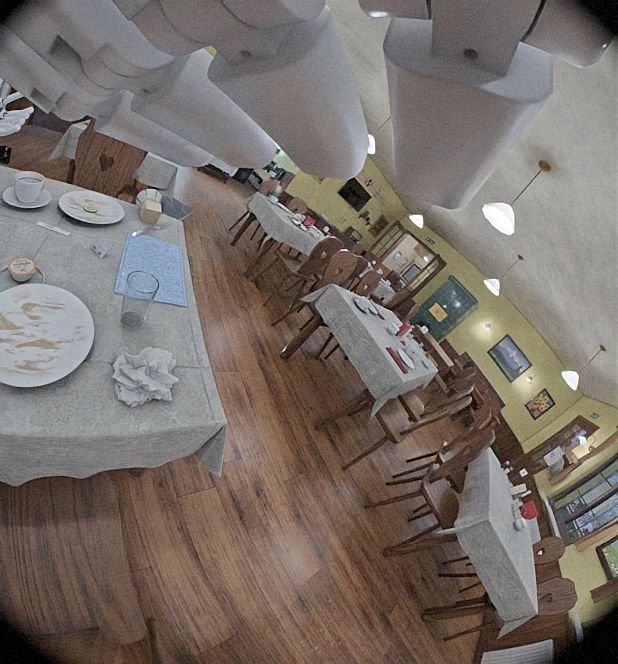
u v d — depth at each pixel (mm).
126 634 131
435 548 1250
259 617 492
